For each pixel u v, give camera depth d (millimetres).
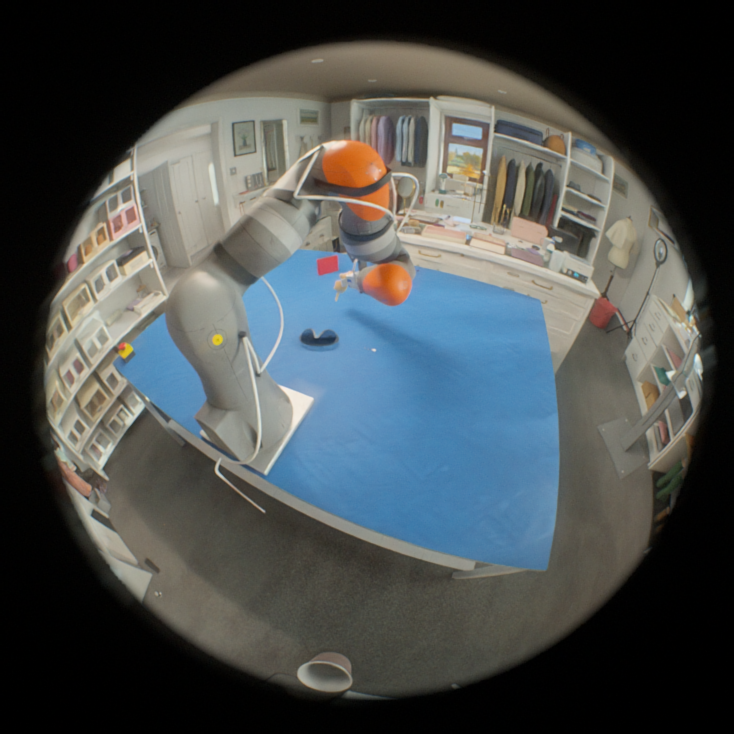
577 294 1289
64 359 838
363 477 637
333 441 706
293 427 713
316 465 656
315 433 722
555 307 1419
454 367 899
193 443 1284
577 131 1461
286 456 669
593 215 2247
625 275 2597
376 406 788
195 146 2823
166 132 949
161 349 966
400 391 827
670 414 1152
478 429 730
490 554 486
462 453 679
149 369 880
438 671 622
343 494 604
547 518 527
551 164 2189
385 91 2093
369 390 829
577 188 1974
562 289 1321
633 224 2011
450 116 2365
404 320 1078
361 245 609
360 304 1156
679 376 850
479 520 549
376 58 944
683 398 1073
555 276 1276
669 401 958
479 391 827
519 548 485
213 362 434
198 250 4137
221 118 1364
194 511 1204
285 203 416
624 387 1870
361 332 1022
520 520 536
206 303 393
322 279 1323
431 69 1116
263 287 1287
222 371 461
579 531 1088
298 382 848
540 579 939
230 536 1140
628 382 1915
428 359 925
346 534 1211
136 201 943
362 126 2387
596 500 1203
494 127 2032
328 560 1109
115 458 1326
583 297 1280
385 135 2515
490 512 560
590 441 1520
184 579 888
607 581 750
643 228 1919
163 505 1185
